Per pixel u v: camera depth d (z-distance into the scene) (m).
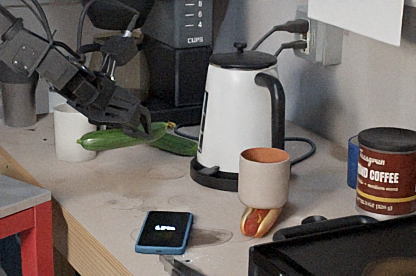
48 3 2.886
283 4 2.188
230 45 2.422
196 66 2.122
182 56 2.101
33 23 2.873
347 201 1.761
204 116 1.818
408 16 1.819
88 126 1.919
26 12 2.855
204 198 1.763
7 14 1.568
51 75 1.589
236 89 1.765
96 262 1.639
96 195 1.768
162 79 2.169
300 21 2.004
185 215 1.654
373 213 1.686
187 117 2.145
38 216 1.664
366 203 1.691
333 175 1.886
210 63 1.798
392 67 1.879
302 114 2.175
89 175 1.864
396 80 1.873
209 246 1.570
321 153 2.006
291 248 1.390
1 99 2.892
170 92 2.141
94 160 1.944
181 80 2.115
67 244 1.760
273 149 1.678
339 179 1.866
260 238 1.603
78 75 1.638
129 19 2.062
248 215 1.620
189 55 2.108
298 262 1.347
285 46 2.009
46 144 2.031
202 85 2.141
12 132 2.102
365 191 1.688
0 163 2.083
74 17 2.923
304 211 1.714
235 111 1.773
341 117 2.046
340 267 1.334
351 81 2.000
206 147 1.816
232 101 1.771
